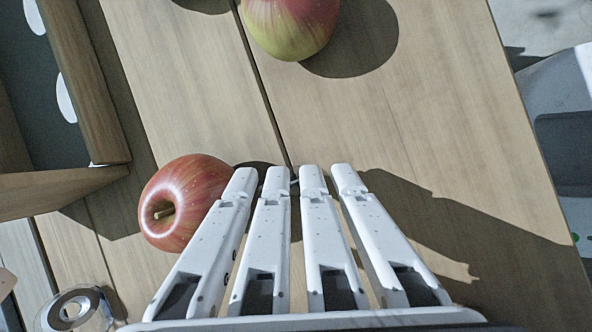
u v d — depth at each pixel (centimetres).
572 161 57.5
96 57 21.3
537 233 11.1
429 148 12.3
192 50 17.3
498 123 11.1
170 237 11.2
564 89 45.2
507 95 10.8
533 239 11.1
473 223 12.0
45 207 23.4
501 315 12.0
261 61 15.3
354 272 5.2
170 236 11.2
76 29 20.4
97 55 21.4
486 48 10.9
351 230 7.8
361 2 12.6
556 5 70.2
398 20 12.1
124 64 20.2
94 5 20.7
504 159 11.2
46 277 31.0
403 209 13.2
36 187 16.0
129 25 19.4
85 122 18.6
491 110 11.1
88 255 26.4
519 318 11.8
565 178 58.3
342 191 9.7
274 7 9.4
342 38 13.2
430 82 11.9
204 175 12.0
